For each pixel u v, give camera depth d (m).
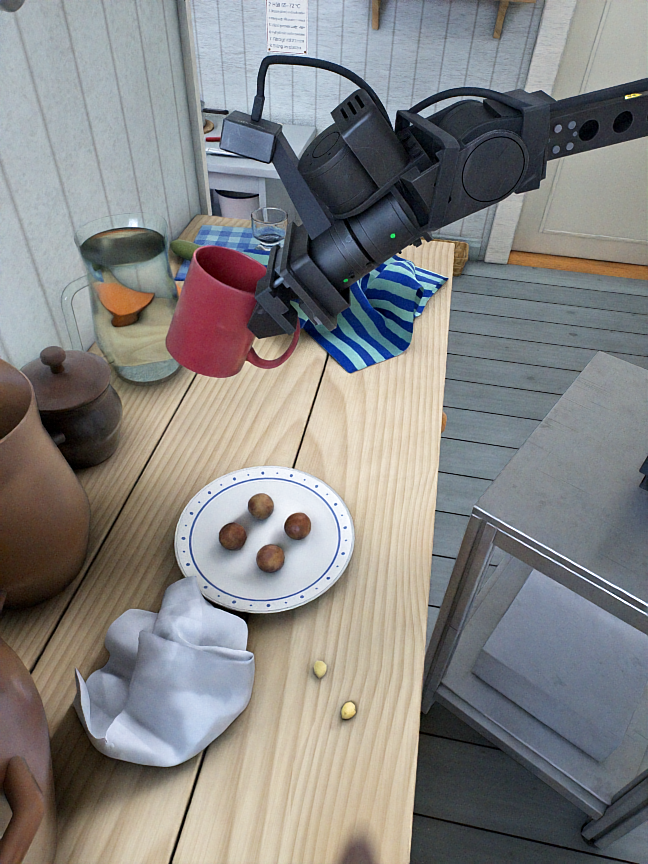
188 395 0.777
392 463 0.700
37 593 0.536
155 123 0.945
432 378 0.816
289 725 0.488
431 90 2.292
